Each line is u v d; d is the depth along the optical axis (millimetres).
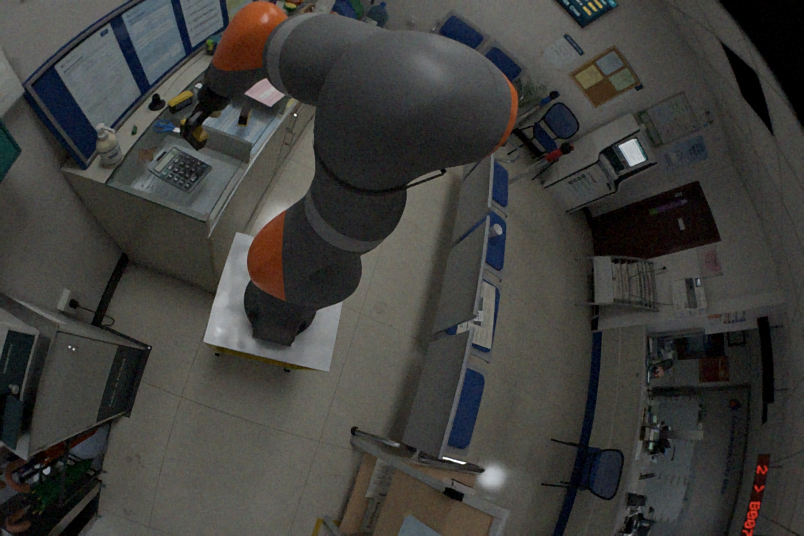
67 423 639
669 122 1386
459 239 1643
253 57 325
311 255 432
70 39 238
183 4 457
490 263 1687
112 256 1122
